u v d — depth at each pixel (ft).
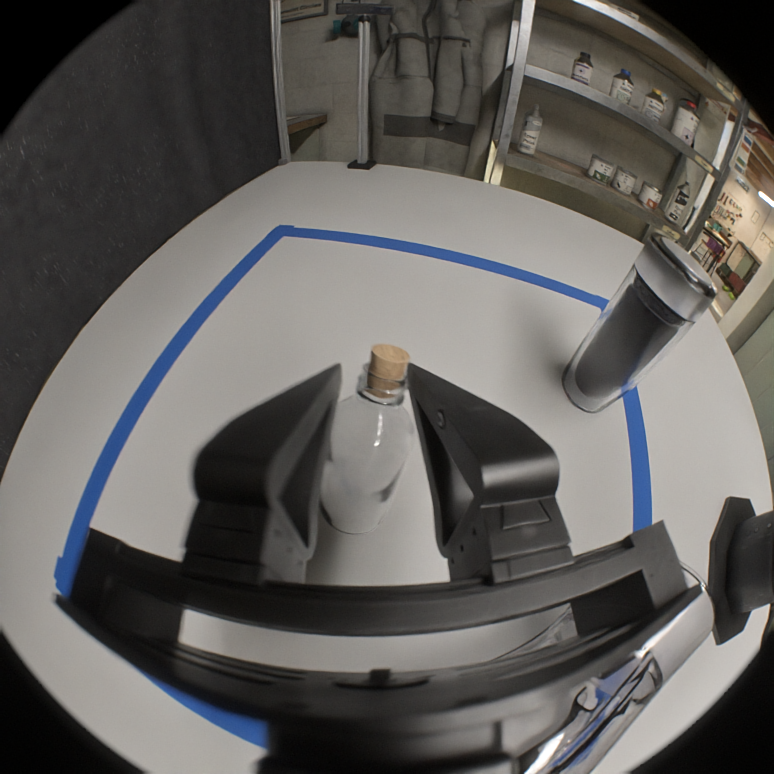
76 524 0.524
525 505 0.185
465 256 1.287
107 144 0.684
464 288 1.148
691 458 0.737
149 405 0.793
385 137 3.170
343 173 1.954
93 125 0.525
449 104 2.639
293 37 2.016
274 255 1.249
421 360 0.932
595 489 0.701
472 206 1.661
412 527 0.656
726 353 1.133
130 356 0.903
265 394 0.841
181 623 0.178
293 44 2.125
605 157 2.583
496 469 0.185
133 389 0.822
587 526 0.642
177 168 1.232
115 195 0.915
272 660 0.447
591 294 1.220
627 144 2.246
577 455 0.763
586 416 0.838
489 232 1.460
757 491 0.592
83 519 0.542
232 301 1.068
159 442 0.727
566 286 1.230
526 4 0.827
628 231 3.320
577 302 1.169
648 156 2.204
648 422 0.828
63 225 0.675
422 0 1.388
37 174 0.380
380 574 0.591
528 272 1.259
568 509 0.673
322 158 3.826
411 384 0.394
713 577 0.432
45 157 0.369
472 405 0.271
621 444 0.781
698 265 0.410
